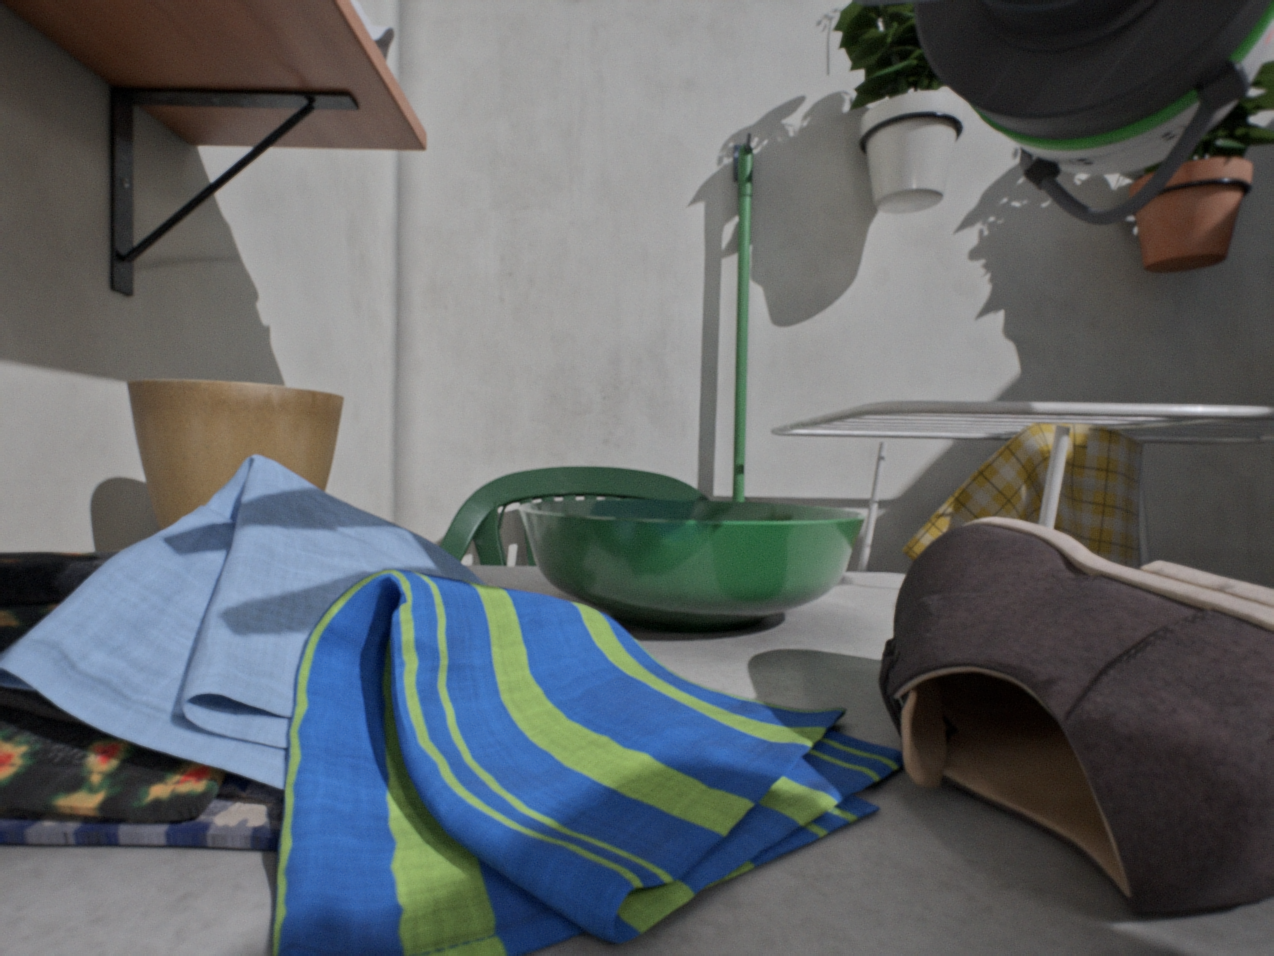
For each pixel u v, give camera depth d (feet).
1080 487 3.132
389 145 2.252
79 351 1.838
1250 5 0.638
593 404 4.445
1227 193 3.795
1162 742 0.502
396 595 0.706
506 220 4.415
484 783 0.630
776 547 1.250
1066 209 1.003
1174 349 4.437
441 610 0.702
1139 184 4.037
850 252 4.420
